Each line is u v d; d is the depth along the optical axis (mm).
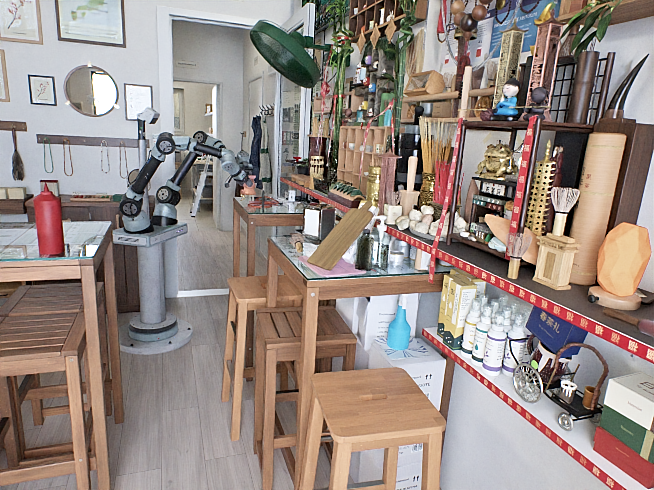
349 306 2030
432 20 1873
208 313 3786
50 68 3378
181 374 2837
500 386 1272
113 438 2229
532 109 1074
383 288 1562
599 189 1015
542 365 1160
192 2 3569
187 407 2509
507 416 1520
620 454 964
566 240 1012
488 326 1345
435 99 1731
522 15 1405
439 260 1714
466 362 1399
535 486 1411
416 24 1992
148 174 2741
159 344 3106
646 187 1058
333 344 1768
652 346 759
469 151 1670
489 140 1563
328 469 2108
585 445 1040
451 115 1689
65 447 2051
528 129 1065
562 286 1030
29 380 2137
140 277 3123
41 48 3330
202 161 8086
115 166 3687
